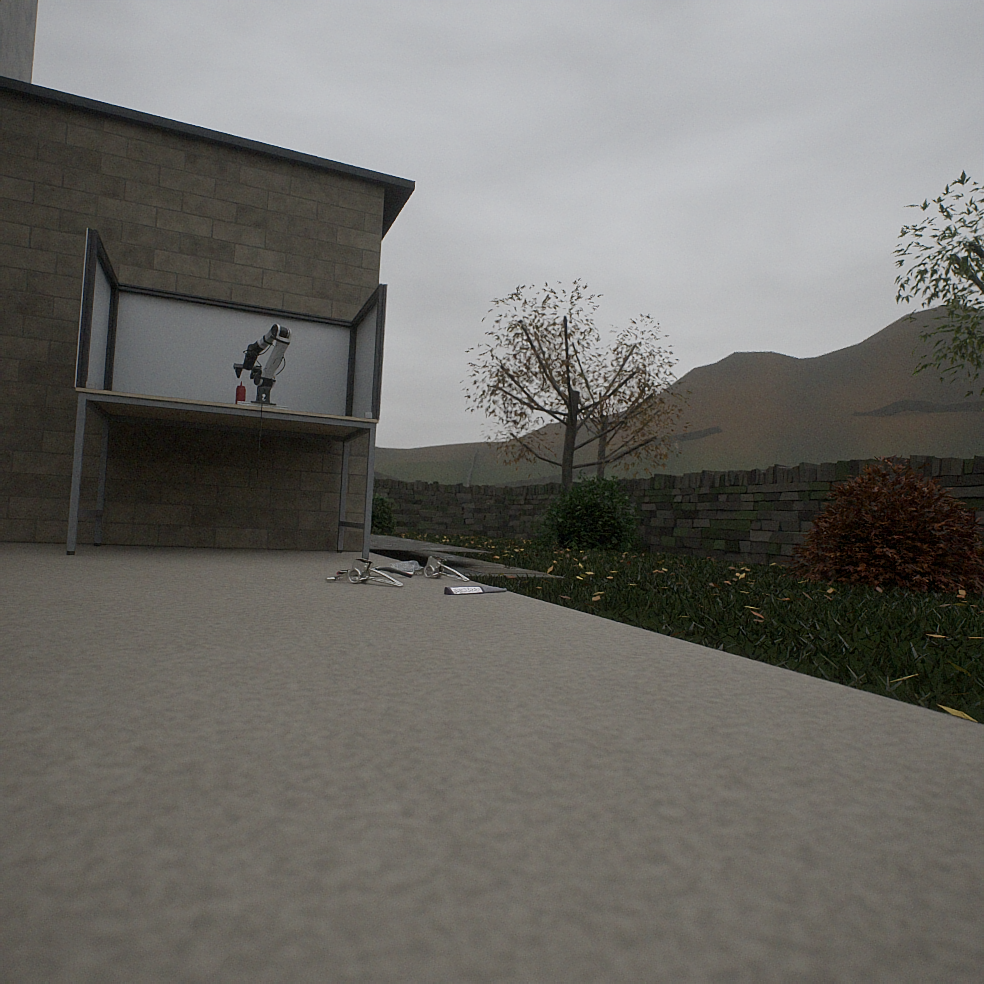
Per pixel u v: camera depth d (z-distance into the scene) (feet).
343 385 14.921
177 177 14.002
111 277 12.453
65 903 1.407
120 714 2.685
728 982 1.262
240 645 4.162
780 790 2.228
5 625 4.434
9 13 18.900
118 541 13.434
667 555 32.466
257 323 14.228
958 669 6.426
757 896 1.568
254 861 1.613
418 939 1.345
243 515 14.371
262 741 2.453
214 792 1.992
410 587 8.124
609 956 1.321
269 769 2.190
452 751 2.446
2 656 3.565
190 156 14.109
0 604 5.294
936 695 5.571
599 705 3.177
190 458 13.986
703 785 2.238
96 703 2.815
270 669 3.571
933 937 1.439
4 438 12.721
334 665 3.740
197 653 3.874
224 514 14.223
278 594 6.804
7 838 1.663
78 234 13.273
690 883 1.611
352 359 14.911
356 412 14.394
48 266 13.061
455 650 4.342
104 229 13.453
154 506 13.702
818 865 1.730
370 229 15.598
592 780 2.234
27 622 4.581
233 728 2.582
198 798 1.946
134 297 13.318
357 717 2.800
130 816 1.813
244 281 14.480
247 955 1.271
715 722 2.988
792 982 1.271
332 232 15.249
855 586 17.851
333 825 1.819
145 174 13.766
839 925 1.466
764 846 1.821
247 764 2.224
